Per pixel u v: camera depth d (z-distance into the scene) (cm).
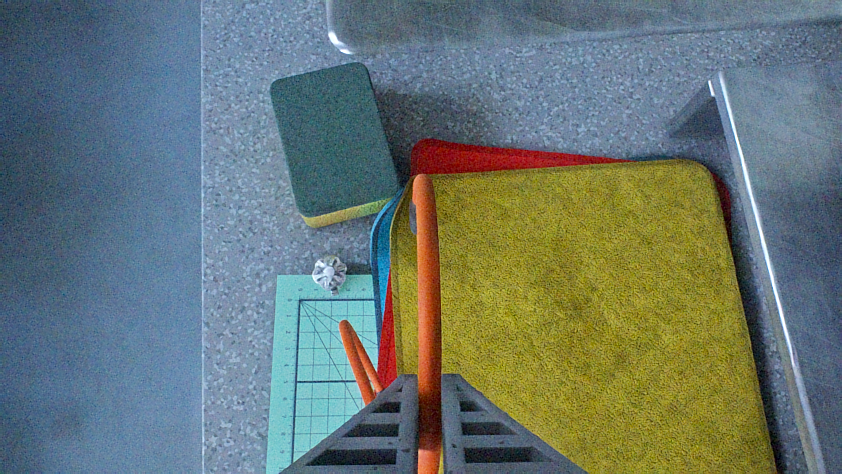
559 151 40.0
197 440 118.9
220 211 37.8
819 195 31.9
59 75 138.3
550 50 42.0
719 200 39.1
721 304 37.1
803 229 31.3
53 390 120.1
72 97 137.0
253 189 38.3
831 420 28.8
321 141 35.9
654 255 37.8
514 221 38.0
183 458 117.9
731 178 40.0
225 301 36.3
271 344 35.8
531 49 41.9
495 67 41.4
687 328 36.7
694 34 42.9
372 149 36.0
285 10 41.8
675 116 39.2
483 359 35.3
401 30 41.5
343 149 35.9
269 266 37.0
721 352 36.4
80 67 139.0
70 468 116.5
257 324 36.1
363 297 36.5
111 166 133.1
